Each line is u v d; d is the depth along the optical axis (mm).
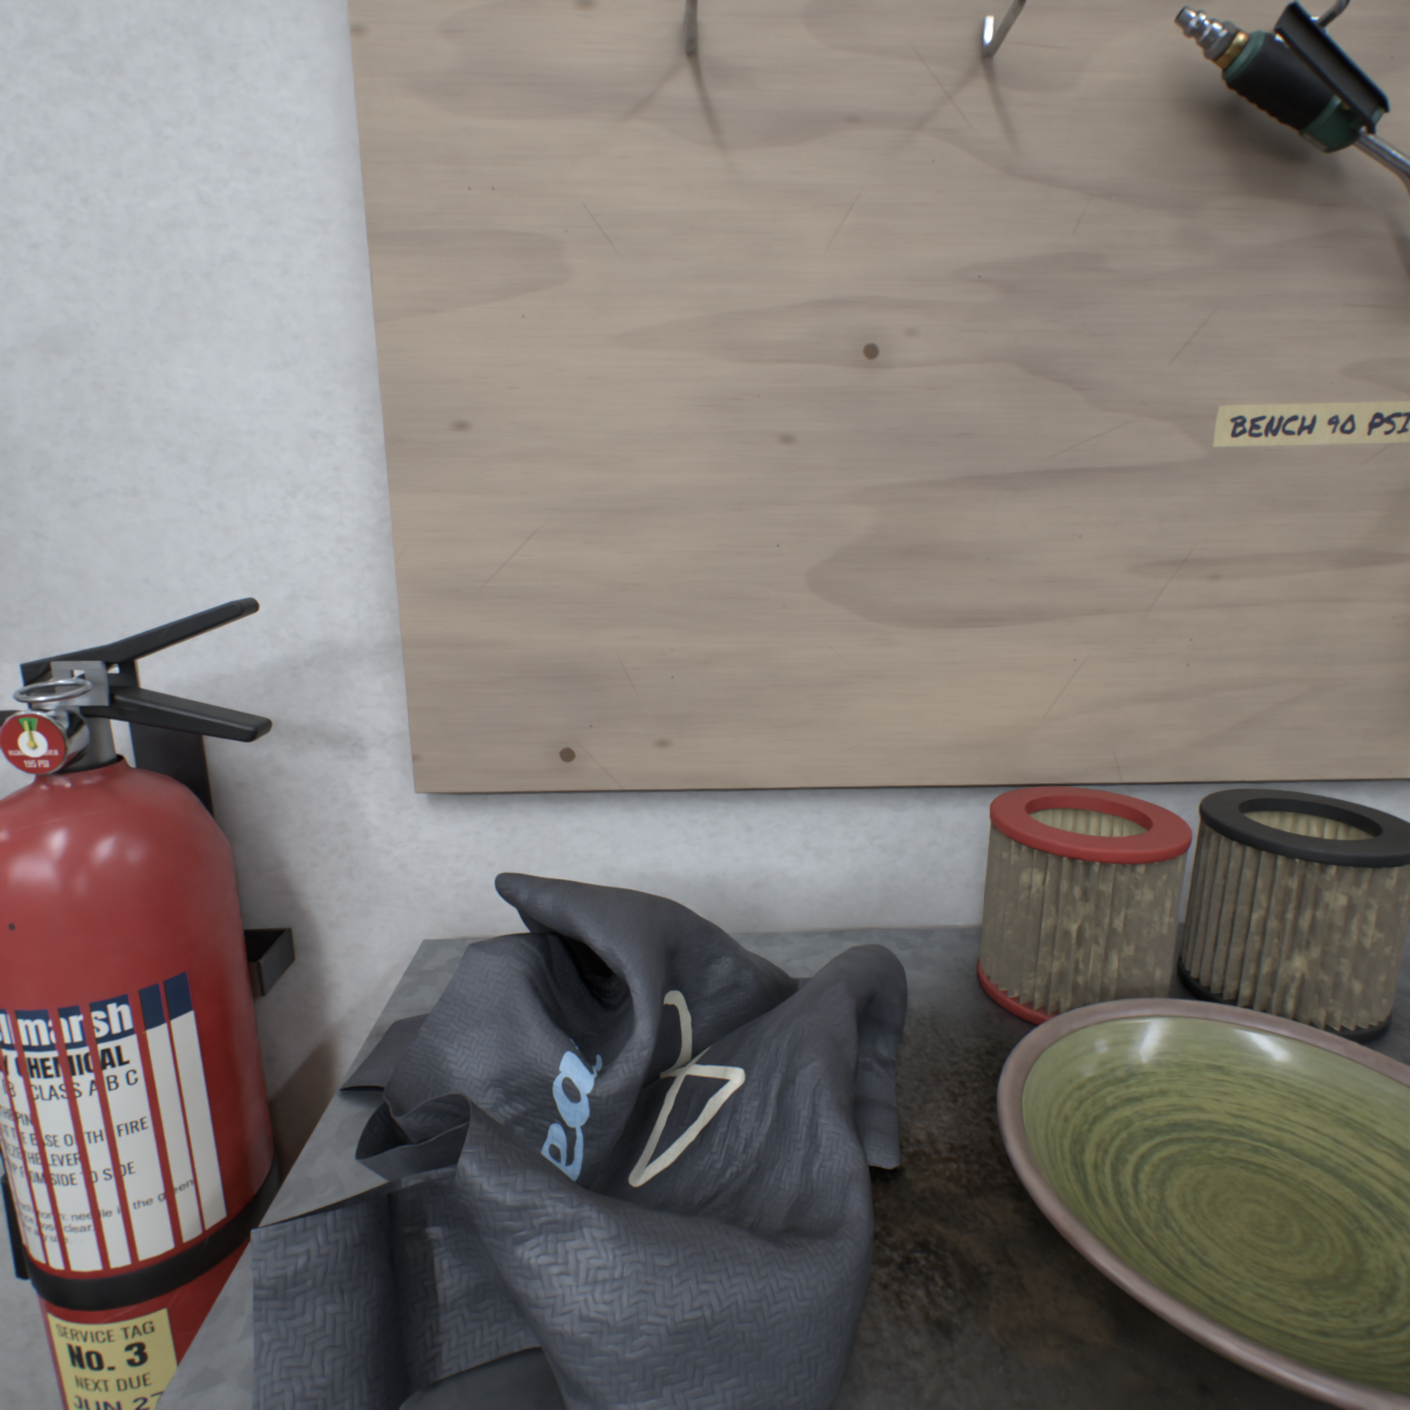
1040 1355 282
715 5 449
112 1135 451
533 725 535
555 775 543
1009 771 554
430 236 469
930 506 513
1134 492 516
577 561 513
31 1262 476
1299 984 449
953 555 520
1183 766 558
